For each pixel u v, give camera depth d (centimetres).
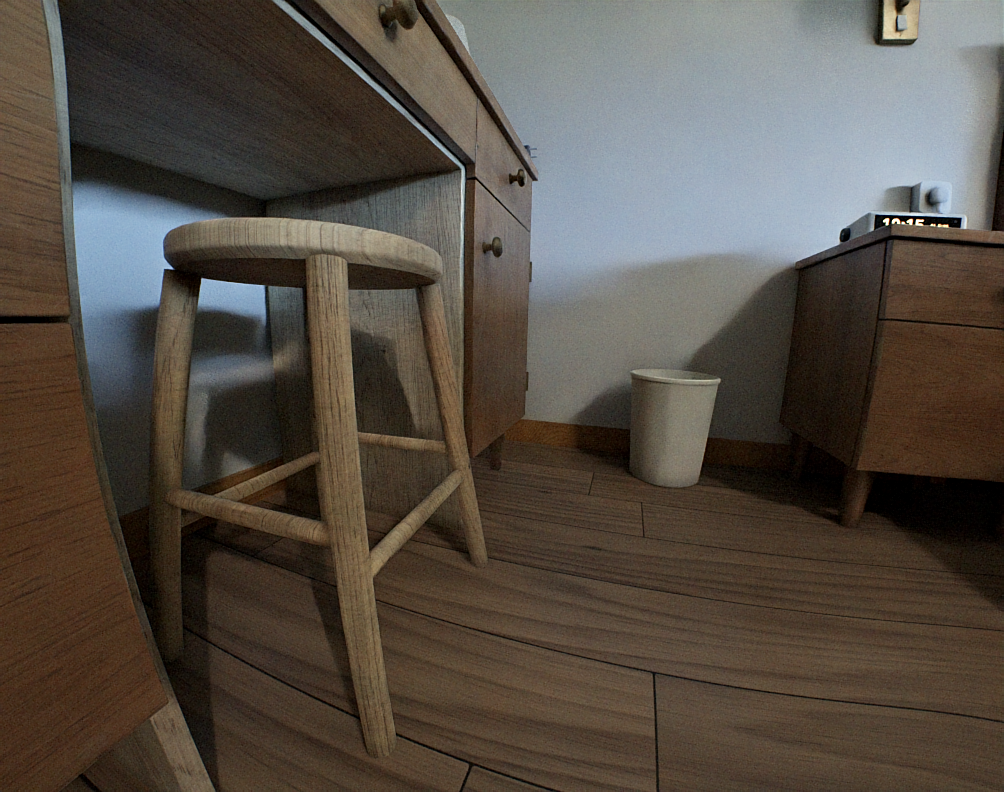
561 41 95.8
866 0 72.5
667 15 86.9
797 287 89.3
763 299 93.8
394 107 37.4
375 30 30.1
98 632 14.9
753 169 88.8
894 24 70.4
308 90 33.4
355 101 35.9
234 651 36.5
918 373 55.0
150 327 51.1
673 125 92.3
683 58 88.2
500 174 64.7
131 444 49.6
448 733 30.4
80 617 14.2
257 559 53.2
